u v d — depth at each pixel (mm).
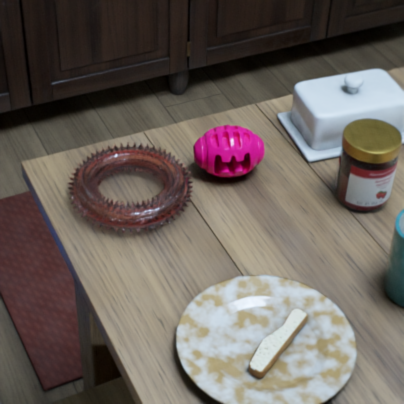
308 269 1087
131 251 1103
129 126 2566
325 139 1238
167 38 2493
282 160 1246
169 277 1071
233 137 1170
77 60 2406
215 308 1017
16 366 1911
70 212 1154
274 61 2845
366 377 966
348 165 1166
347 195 1156
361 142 1114
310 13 2657
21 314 2011
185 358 959
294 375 957
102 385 1309
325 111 1220
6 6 2219
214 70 2797
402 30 3010
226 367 962
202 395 943
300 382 947
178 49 2523
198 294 1052
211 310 1015
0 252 2157
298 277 1076
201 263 1090
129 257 1095
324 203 1180
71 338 1962
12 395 1855
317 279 1075
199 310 1012
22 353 1938
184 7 2445
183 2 2434
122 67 2483
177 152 1254
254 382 948
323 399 923
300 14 2636
